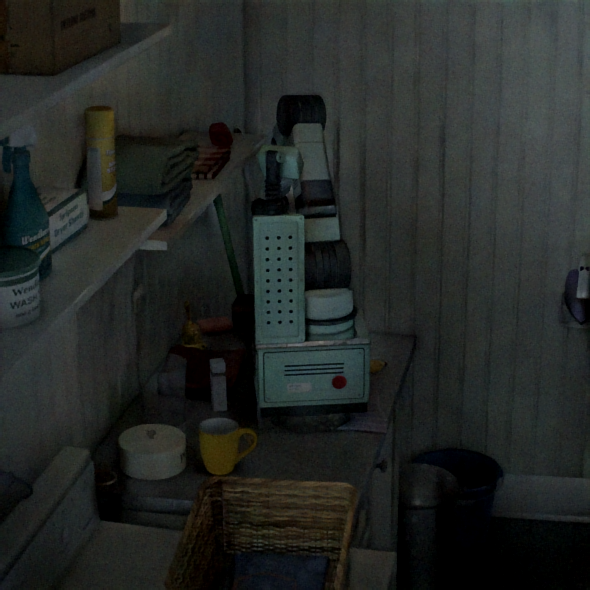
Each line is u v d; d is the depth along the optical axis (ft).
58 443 9.443
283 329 10.198
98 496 9.623
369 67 13.904
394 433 12.416
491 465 14.611
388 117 14.025
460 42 13.682
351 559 8.776
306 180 10.470
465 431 14.918
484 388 14.732
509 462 14.946
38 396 9.047
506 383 14.675
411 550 13.220
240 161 11.200
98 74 7.311
